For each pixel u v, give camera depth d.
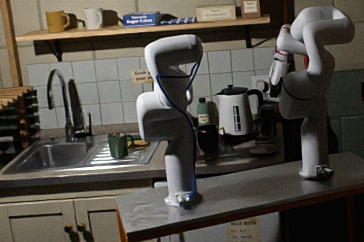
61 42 2.955
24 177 2.511
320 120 2.228
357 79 2.984
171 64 1.904
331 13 2.156
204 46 2.956
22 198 2.549
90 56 2.967
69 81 2.978
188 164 2.098
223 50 2.949
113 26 2.862
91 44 2.956
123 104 2.999
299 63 2.970
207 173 2.492
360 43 2.951
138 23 2.781
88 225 2.551
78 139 2.968
